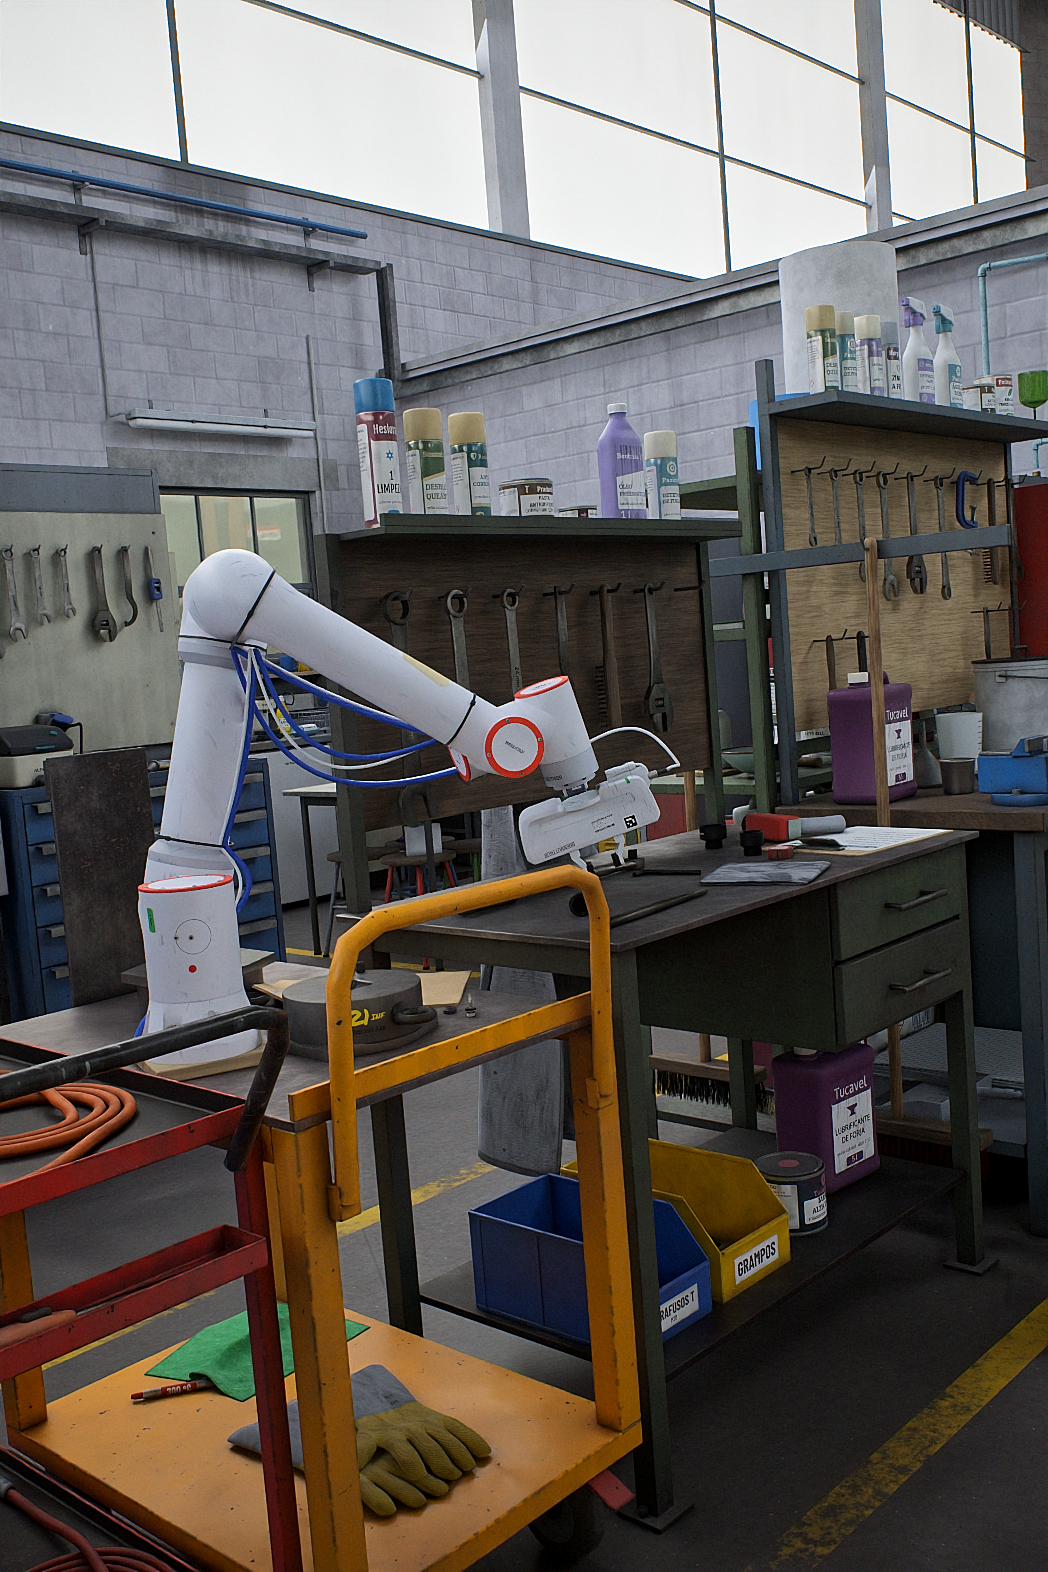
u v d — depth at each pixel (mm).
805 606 3339
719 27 11847
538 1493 1873
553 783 2059
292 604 1819
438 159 9560
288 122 8661
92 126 7714
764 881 2395
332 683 2397
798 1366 2552
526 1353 2676
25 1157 1565
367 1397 2108
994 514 3941
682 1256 2373
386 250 9062
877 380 3349
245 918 4537
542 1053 2816
